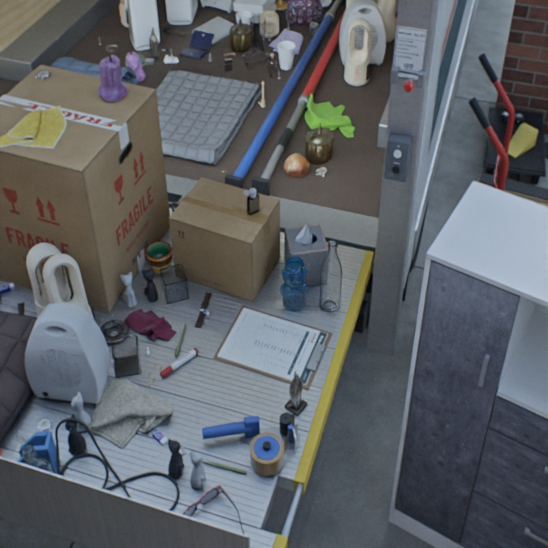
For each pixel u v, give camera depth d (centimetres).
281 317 246.7
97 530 185.0
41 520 191.4
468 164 466.5
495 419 234.8
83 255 236.5
